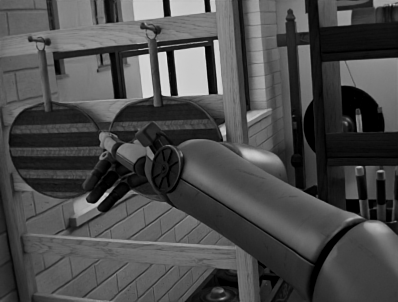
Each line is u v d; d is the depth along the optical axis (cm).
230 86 107.3
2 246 136.5
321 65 112.8
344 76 360.0
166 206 219.1
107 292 179.8
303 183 348.2
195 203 49.7
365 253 37.0
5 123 130.5
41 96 150.7
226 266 117.0
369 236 37.8
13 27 140.4
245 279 115.0
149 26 107.7
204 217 49.4
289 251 40.9
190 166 50.8
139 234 199.4
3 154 131.6
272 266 43.1
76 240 130.1
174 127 111.4
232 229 46.2
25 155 126.9
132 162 68.8
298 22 363.3
